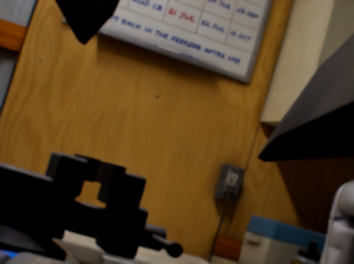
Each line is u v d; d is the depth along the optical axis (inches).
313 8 98.26
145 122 99.63
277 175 105.03
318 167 106.80
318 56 92.74
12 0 101.38
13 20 101.62
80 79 97.12
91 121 97.63
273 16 104.45
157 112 100.06
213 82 102.16
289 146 4.88
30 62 95.27
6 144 94.62
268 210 104.76
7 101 94.55
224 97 102.64
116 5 5.71
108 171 37.71
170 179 100.73
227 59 102.28
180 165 101.08
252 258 95.85
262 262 93.34
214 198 102.50
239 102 103.25
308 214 106.50
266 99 104.09
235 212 103.39
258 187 104.27
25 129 95.26
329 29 93.02
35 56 95.43
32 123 95.50
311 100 4.69
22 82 95.04
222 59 102.08
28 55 95.18
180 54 98.49
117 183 36.40
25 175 35.81
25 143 95.29
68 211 36.45
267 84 104.36
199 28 101.10
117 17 97.93
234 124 103.11
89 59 97.39
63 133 96.64
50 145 96.19
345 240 81.25
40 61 95.59
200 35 101.15
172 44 100.09
